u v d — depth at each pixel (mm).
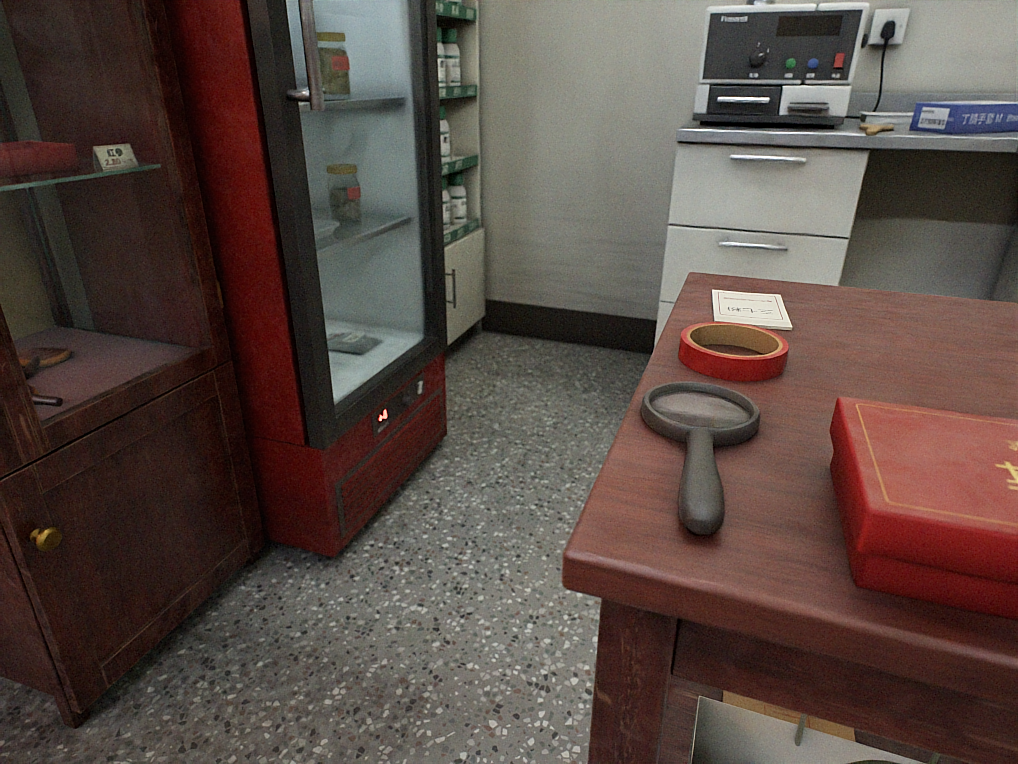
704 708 645
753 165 1682
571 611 1362
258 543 1449
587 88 2286
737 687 399
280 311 1233
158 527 1190
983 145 1494
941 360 612
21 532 949
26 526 955
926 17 1914
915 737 371
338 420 1365
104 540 1089
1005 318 717
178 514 1229
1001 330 684
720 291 782
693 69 2157
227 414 1296
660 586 352
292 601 1380
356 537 1567
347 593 1402
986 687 312
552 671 1227
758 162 1675
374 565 1480
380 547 1535
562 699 1174
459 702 1166
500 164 2493
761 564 358
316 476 1374
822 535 381
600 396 2252
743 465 447
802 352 626
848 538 368
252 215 1168
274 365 1291
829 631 328
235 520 1379
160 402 1140
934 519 314
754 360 559
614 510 399
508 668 1232
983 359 615
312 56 1033
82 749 1087
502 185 2523
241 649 1268
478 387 2305
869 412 410
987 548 309
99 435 1040
